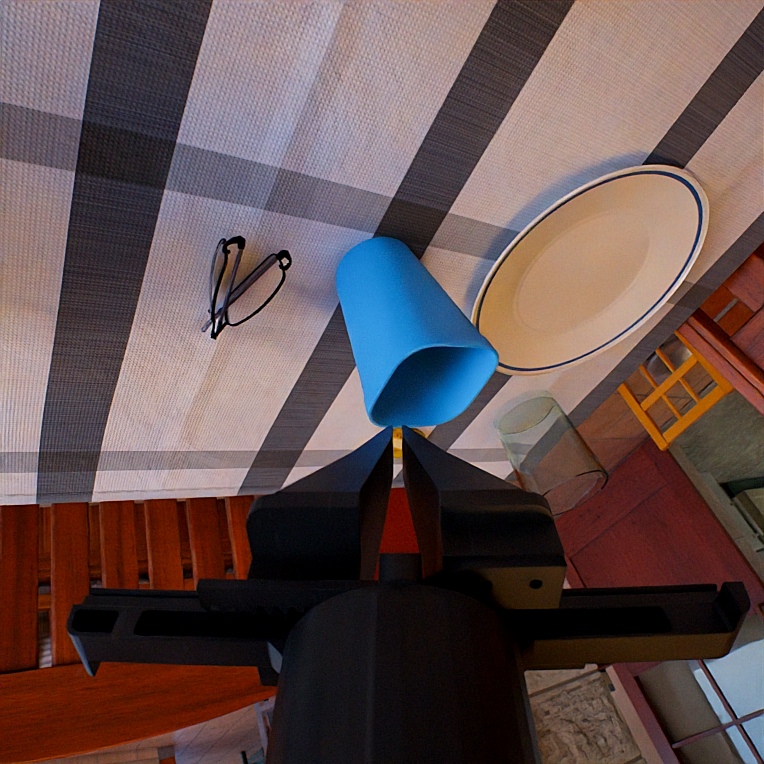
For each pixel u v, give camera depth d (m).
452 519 0.144
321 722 0.100
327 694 0.105
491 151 0.320
